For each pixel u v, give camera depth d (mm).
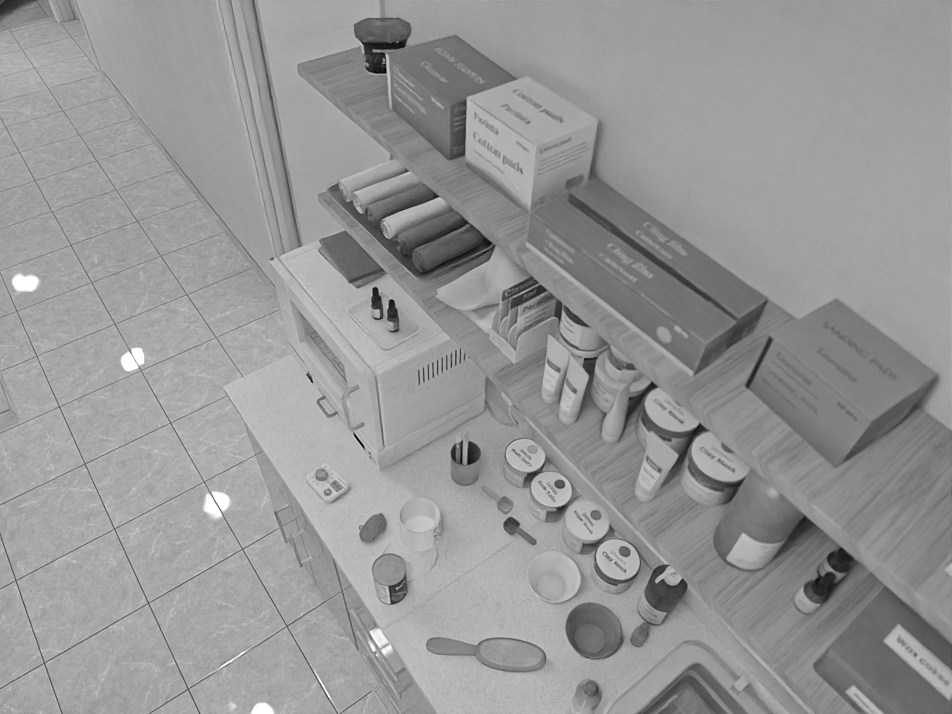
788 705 1334
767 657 946
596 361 1185
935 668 864
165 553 2440
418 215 1467
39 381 2914
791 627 970
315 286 1575
